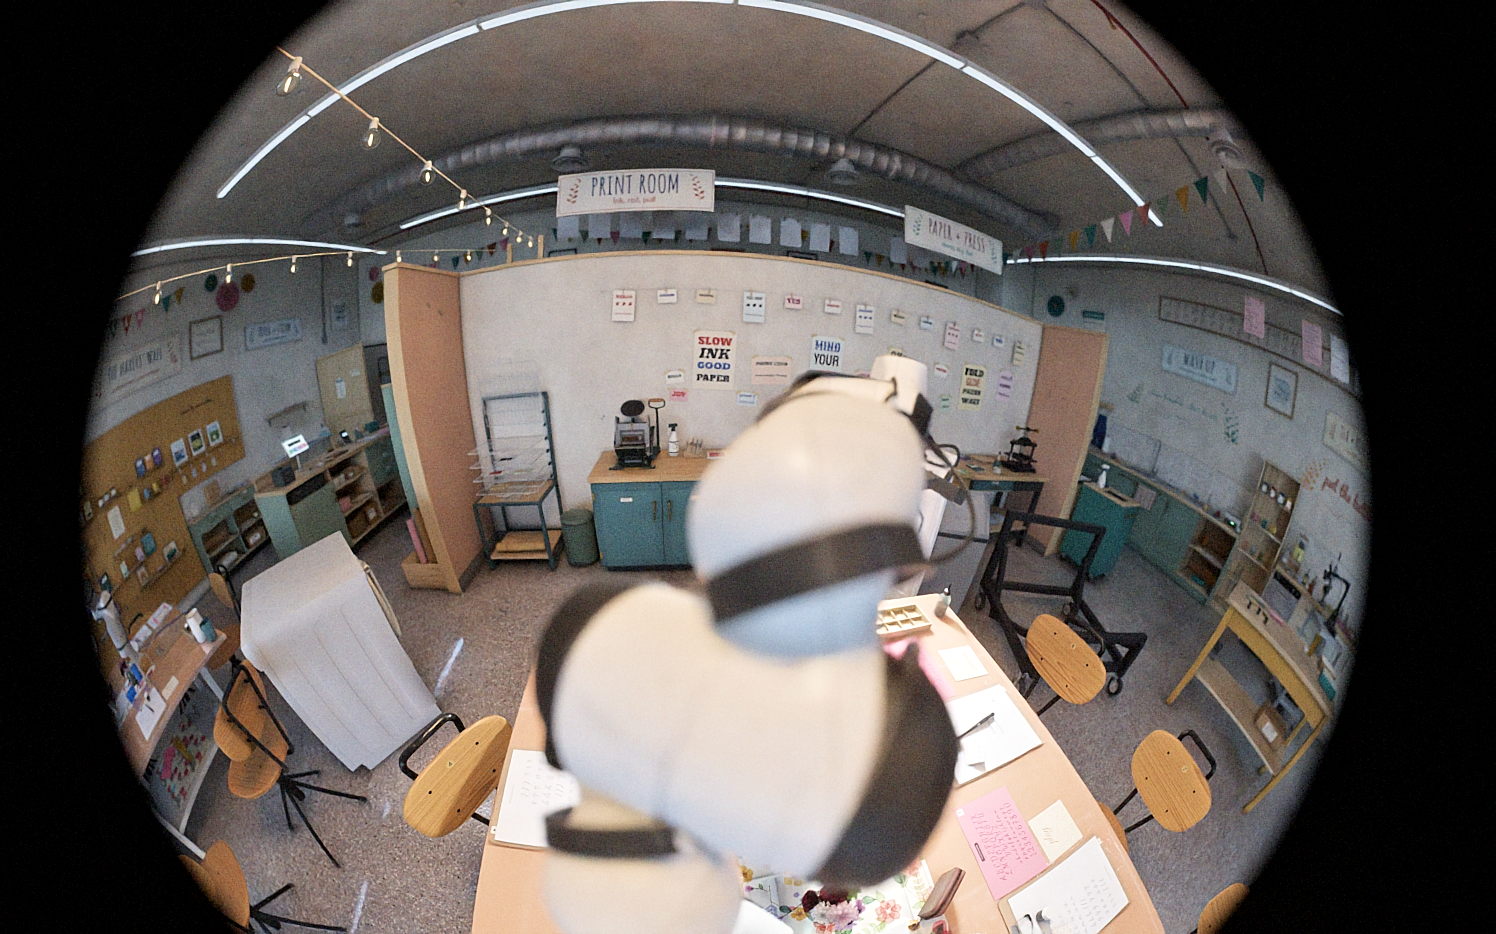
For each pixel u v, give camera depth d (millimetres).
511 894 384
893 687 116
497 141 1724
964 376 2770
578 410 2555
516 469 2676
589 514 2594
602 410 2581
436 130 1416
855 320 2495
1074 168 1377
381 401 4624
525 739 714
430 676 1576
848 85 1465
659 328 2381
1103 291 3091
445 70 788
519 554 2551
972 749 678
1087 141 859
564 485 2792
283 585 834
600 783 132
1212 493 1829
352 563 1049
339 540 1181
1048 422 2759
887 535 126
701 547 154
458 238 3803
